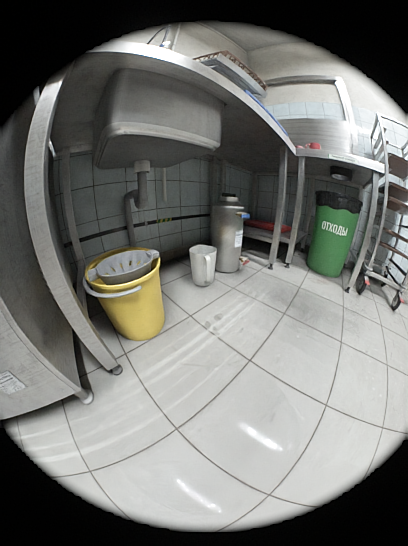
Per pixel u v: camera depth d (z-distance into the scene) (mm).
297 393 291
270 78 562
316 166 749
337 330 471
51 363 131
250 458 154
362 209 790
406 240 341
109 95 105
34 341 111
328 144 722
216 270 955
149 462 135
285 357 409
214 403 297
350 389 238
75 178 456
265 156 837
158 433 212
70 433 118
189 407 285
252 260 1129
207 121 289
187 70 106
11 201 76
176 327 540
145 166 440
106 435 166
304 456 120
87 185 524
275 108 844
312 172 931
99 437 153
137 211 808
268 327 535
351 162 396
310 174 998
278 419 237
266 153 770
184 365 401
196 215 1153
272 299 693
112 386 302
